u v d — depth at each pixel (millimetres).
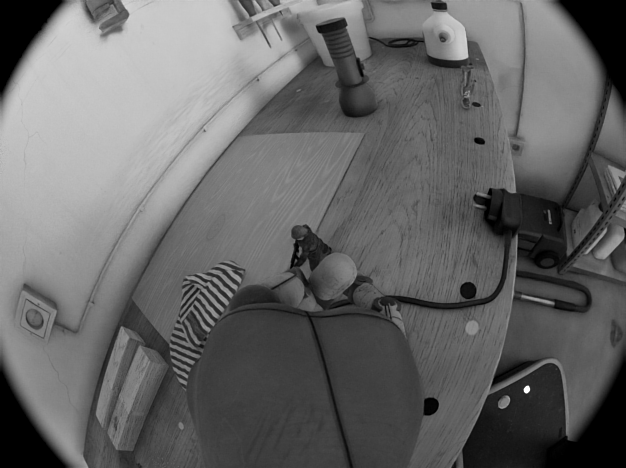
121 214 366
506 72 544
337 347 58
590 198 620
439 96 386
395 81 465
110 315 359
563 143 576
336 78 564
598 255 554
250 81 550
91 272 321
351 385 50
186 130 447
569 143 550
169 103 392
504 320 176
